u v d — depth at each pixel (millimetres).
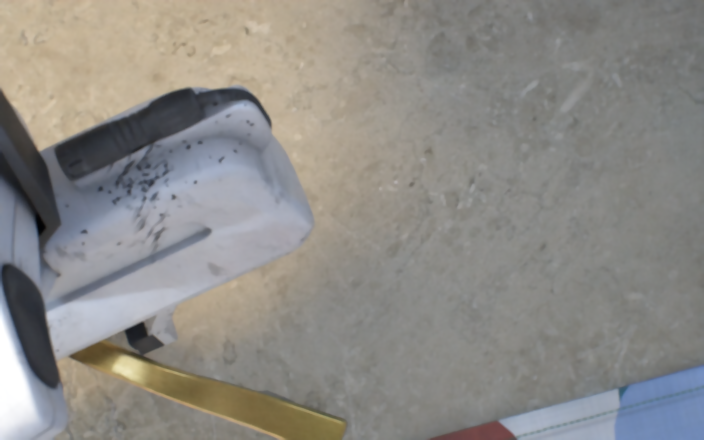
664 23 569
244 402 508
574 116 569
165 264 438
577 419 566
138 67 569
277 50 569
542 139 569
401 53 569
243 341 569
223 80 569
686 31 569
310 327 569
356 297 569
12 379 333
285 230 447
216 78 569
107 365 505
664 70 569
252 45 569
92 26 569
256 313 569
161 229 417
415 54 569
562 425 566
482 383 569
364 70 569
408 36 569
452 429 569
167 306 464
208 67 569
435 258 569
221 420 569
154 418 569
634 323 569
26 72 569
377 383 569
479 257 569
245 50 569
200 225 430
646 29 569
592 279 569
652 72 569
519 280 569
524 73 569
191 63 569
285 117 569
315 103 569
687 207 569
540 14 569
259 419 509
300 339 569
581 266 569
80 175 398
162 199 404
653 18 569
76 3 569
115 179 408
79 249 409
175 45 569
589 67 569
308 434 511
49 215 368
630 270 569
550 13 569
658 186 569
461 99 569
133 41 569
